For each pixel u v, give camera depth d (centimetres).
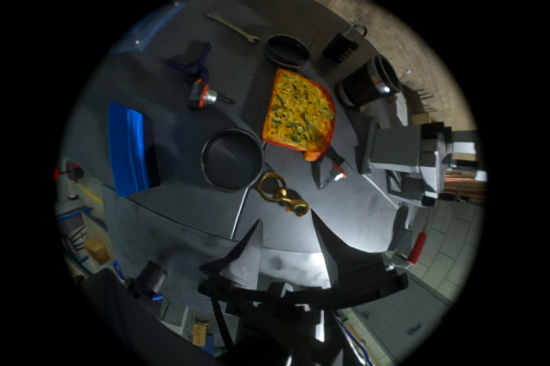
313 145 14.1
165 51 6.3
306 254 22.0
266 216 16.4
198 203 14.0
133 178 7.2
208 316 144.9
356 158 17.5
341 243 6.9
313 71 12.5
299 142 13.6
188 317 139.0
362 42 11.0
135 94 7.4
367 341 43.6
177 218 13.8
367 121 16.5
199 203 14.1
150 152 10.0
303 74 12.4
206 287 8.0
